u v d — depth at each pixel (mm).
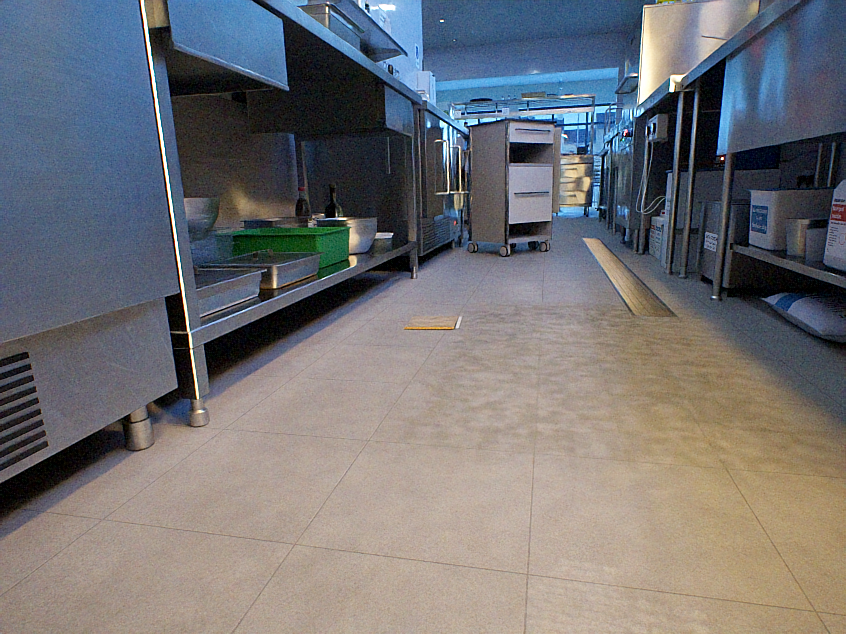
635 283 2462
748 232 2013
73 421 770
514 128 3362
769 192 1693
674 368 1308
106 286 777
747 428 978
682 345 1492
